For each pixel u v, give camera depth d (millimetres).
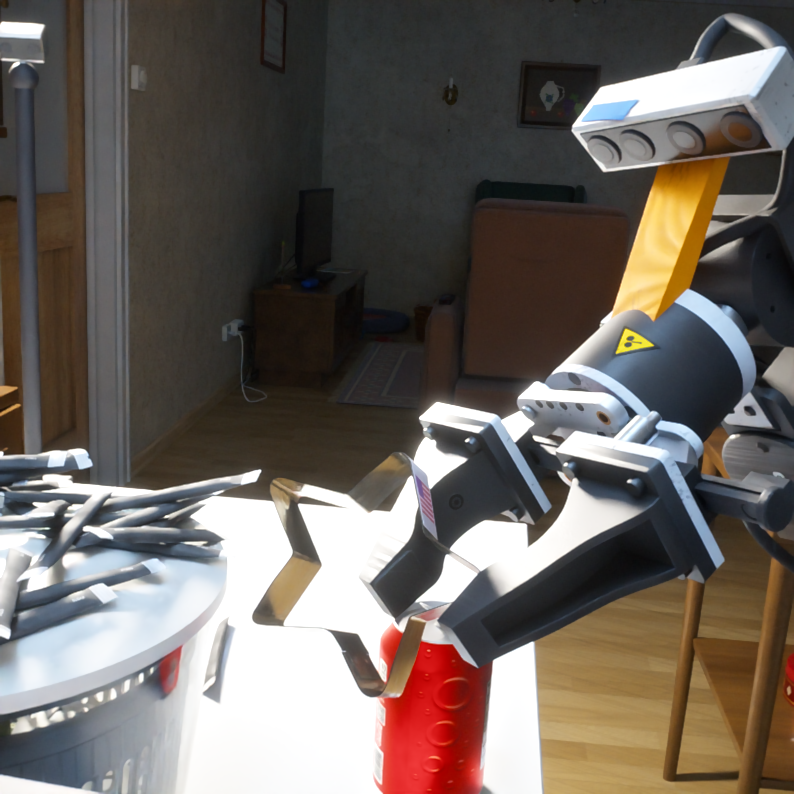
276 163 5639
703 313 350
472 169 7058
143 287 3591
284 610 350
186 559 515
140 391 3644
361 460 3948
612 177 6979
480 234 3517
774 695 1393
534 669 735
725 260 373
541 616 305
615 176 6975
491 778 600
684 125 346
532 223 3481
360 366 5703
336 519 1019
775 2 6621
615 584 302
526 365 3673
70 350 3250
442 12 6840
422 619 330
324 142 7113
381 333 6851
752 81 321
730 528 3408
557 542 298
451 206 7130
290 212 6143
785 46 350
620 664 2419
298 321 5019
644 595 2826
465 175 7072
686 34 6721
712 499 294
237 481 530
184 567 505
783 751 1517
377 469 335
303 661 728
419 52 6914
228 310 4823
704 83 342
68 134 3098
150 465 3736
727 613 2736
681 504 292
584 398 335
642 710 2214
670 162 370
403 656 322
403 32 6894
